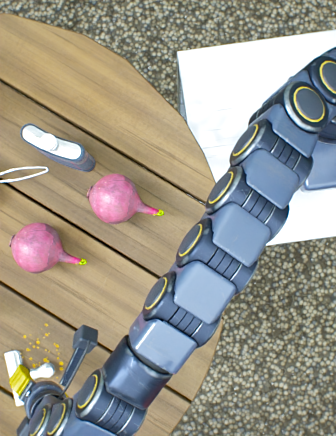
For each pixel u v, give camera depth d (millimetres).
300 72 508
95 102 786
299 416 1635
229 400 1642
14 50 795
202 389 1646
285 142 464
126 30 1733
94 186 727
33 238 705
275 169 452
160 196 774
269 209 444
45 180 780
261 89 952
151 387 436
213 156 945
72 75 790
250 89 952
